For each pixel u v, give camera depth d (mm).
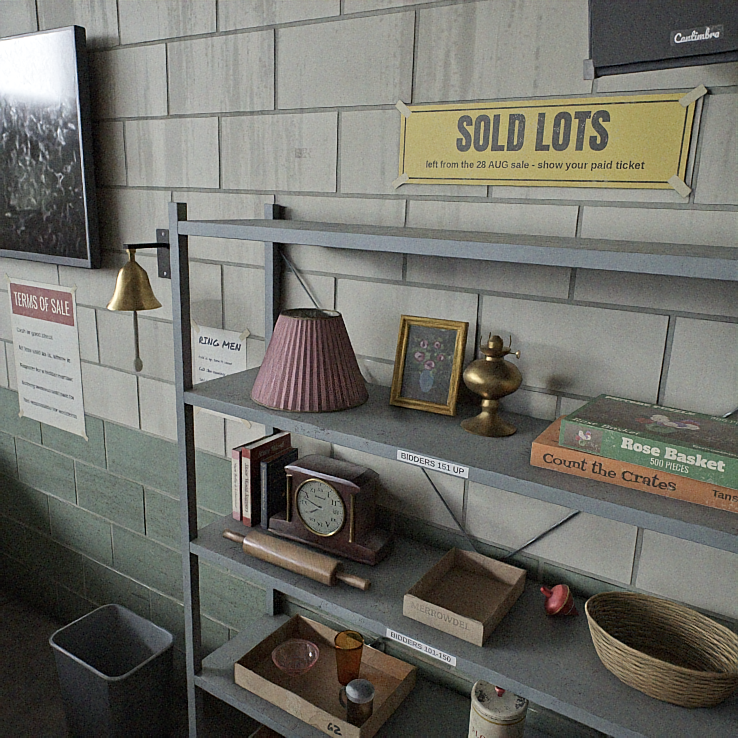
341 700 1692
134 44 1971
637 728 1145
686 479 1090
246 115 1794
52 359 2519
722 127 1205
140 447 2331
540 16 1337
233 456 1782
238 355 1980
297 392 1481
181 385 1602
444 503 1670
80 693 2165
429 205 1549
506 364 1362
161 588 2426
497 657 1311
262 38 1714
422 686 1793
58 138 2109
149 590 2473
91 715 2160
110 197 2159
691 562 1383
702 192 1242
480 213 1485
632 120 1279
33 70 2111
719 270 934
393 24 1512
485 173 1458
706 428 1166
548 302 1442
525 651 1332
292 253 1798
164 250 2056
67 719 2266
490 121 1429
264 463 1730
